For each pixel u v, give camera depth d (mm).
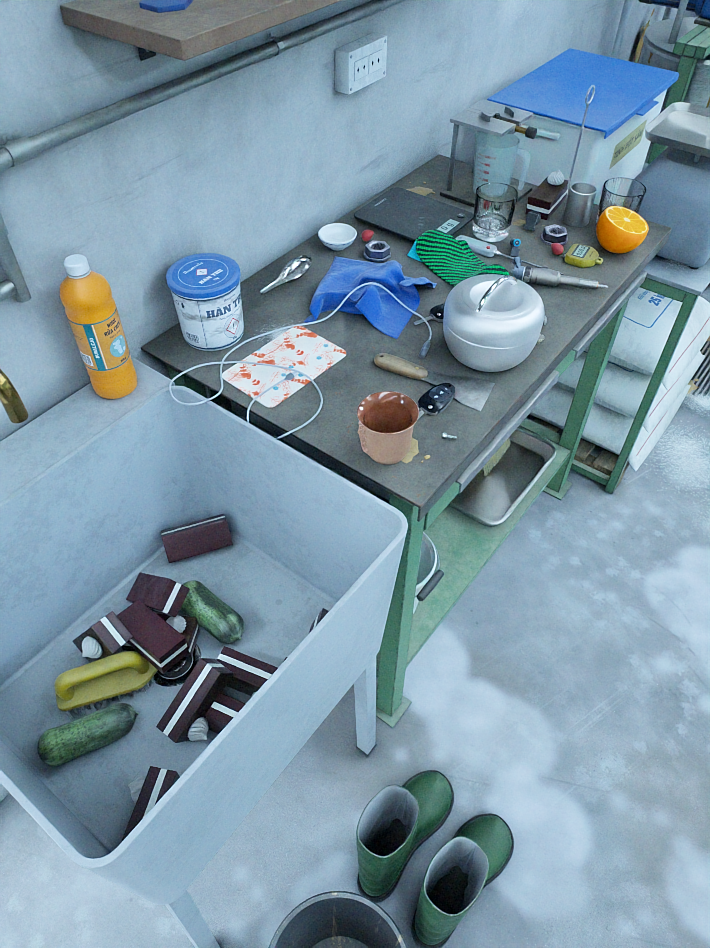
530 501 1859
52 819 753
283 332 1273
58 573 1134
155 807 723
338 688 1095
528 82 1742
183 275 1175
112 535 1199
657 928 1378
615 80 1749
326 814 1520
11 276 963
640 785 1558
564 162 1659
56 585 1142
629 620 1835
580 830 1497
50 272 1035
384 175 1617
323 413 1130
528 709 1675
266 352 1230
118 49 961
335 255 1447
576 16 2031
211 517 1309
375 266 1407
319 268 1414
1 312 1002
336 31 1280
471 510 1837
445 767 1586
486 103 1545
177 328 1282
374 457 1041
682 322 1655
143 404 1131
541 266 1399
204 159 1170
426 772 1553
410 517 1089
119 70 977
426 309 1319
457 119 1488
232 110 1170
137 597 1184
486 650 1778
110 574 1236
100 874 727
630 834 1492
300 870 1448
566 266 1416
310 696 981
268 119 1245
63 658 1171
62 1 874
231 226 1294
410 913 1397
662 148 2136
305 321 1294
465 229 1515
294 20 1188
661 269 1643
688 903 1407
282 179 1346
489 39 1711
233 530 1340
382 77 1393
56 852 1472
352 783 1563
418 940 1335
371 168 1564
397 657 1435
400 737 1631
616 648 1781
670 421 2200
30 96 896
